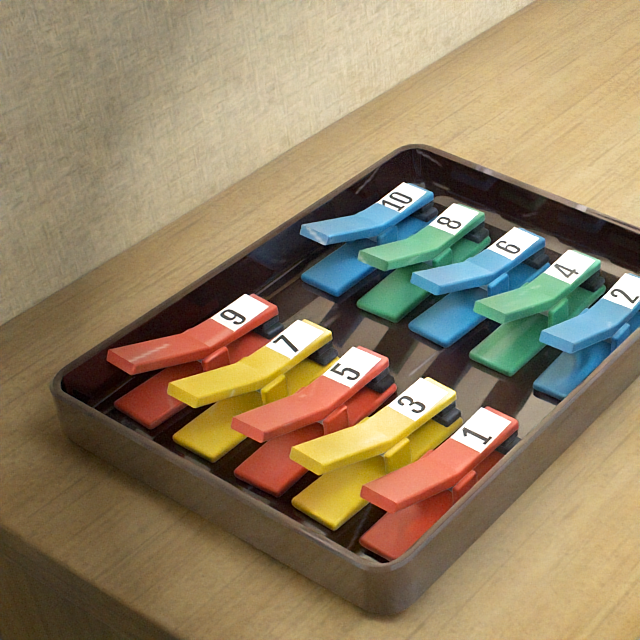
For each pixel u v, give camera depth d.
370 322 0.586
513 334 0.577
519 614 0.472
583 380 0.526
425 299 0.600
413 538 0.486
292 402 0.515
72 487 0.511
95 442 0.511
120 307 0.595
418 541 0.459
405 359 0.568
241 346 0.565
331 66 0.706
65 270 0.605
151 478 0.501
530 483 0.511
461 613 0.471
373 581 0.452
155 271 0.616
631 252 0.613
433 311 0.587
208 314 0.576
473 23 0.799
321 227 0.590
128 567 0.482
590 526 0.505
